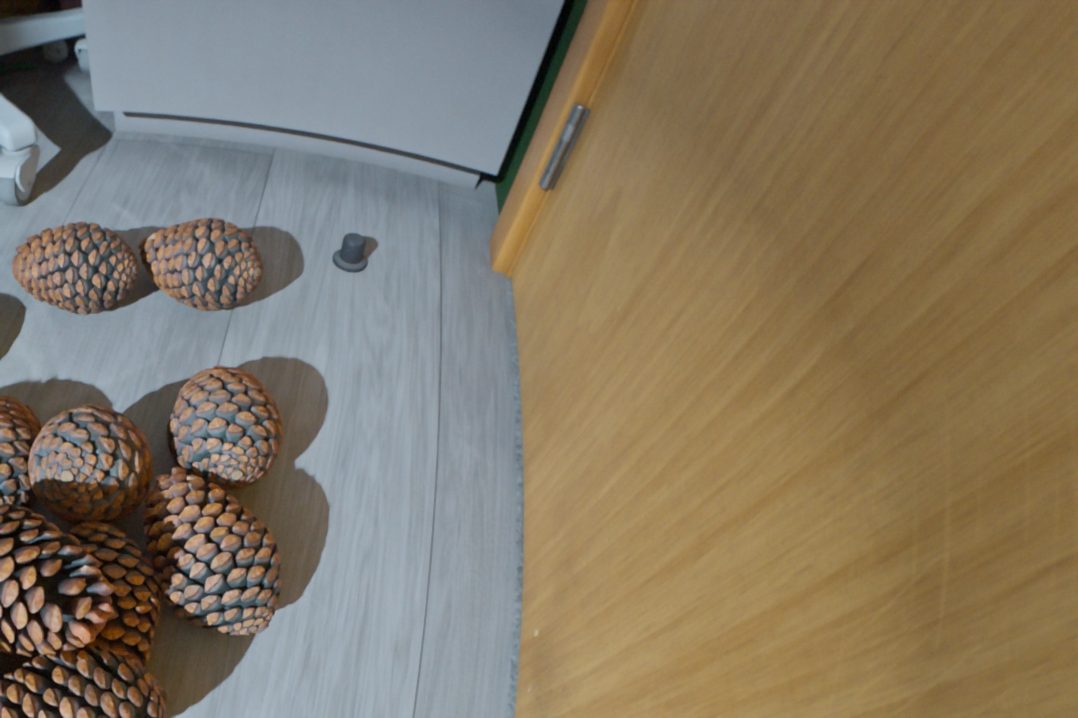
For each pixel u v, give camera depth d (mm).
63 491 391
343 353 517
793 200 162
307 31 423
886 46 94
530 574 437
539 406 451
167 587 410
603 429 346
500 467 485
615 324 331
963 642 105
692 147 227
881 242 122
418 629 453
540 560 423
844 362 150
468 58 403
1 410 433
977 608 101
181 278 481
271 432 421
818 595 168
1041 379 75
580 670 344
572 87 340
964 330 97
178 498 401
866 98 110
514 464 486
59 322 536
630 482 310
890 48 93
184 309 535
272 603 407
